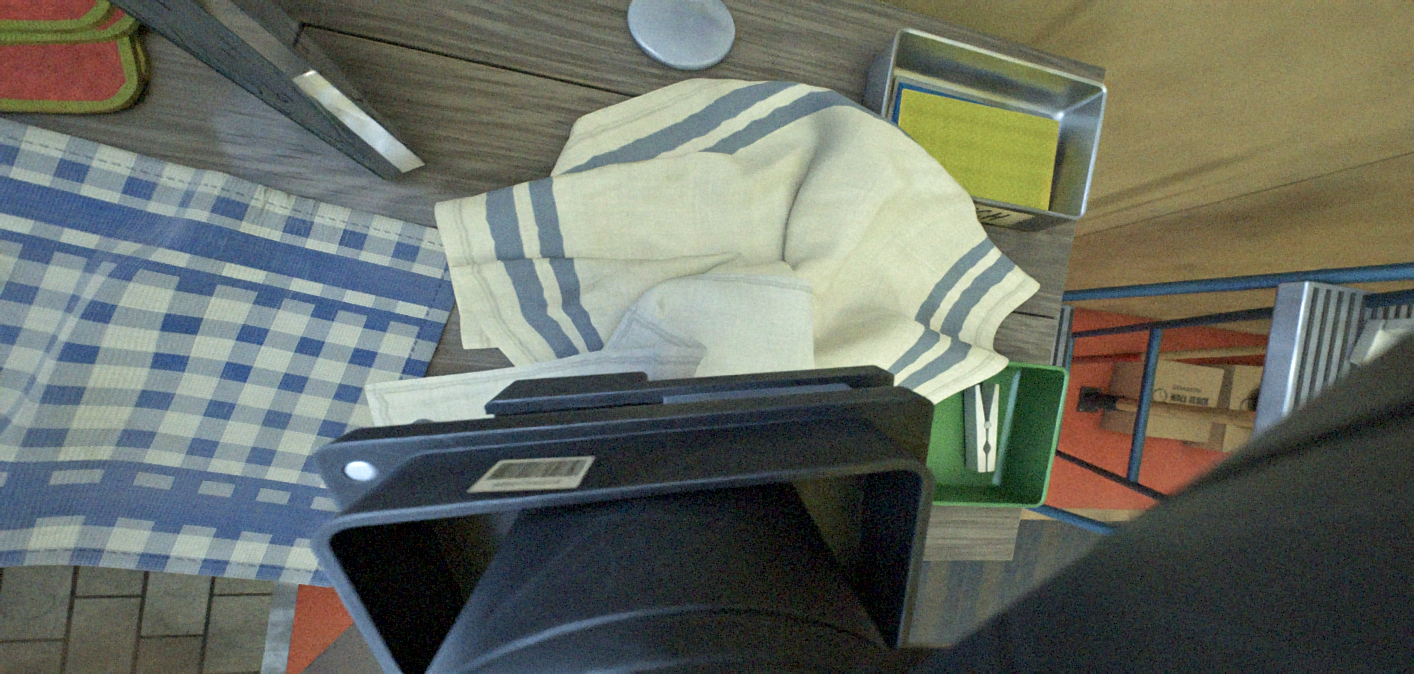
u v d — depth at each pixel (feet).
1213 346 4.421
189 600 2.772
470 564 0.255
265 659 2.874
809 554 0.177
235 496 0.641
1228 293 2.985
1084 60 1.011
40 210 0.577
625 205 0.709
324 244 0.643
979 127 0.825
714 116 0.731
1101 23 0.905
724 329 0.599
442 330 0.684
